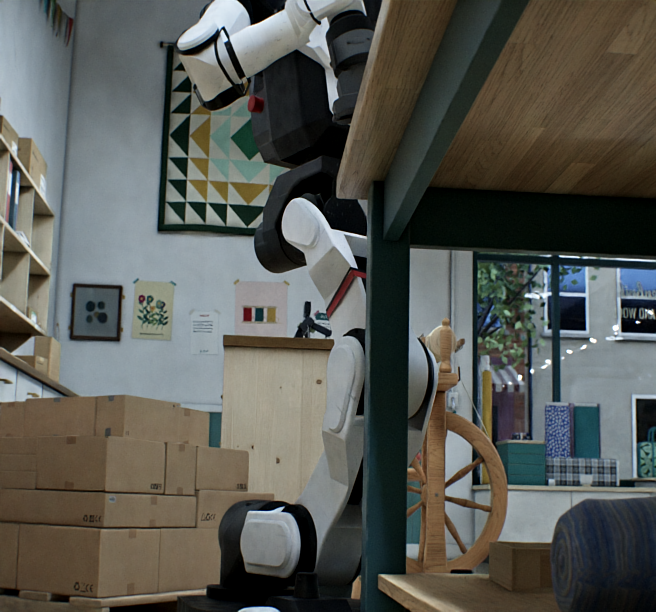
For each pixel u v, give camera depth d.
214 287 7.806
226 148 7.936
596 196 1.713
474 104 1.340
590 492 7.243
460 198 1.694
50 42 7.174
